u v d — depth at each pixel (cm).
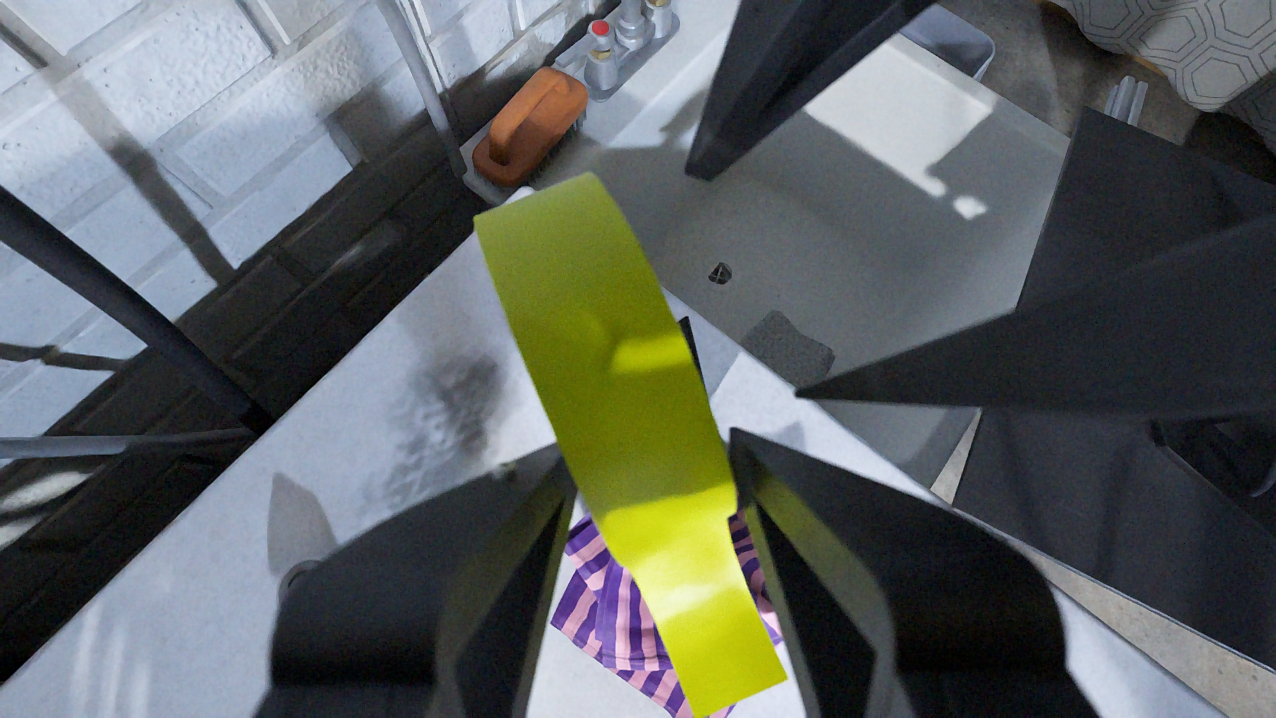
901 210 89.6
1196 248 6.5
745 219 102.6
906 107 77.3
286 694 6.6
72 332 45.9
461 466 41.7
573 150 66.0
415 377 43.7
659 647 37.0
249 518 40.0
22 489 50.7
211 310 55.2
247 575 38.9
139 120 39.8
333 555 7.7
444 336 44.8
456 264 46.7
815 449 43.4
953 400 9.0
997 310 64.6
